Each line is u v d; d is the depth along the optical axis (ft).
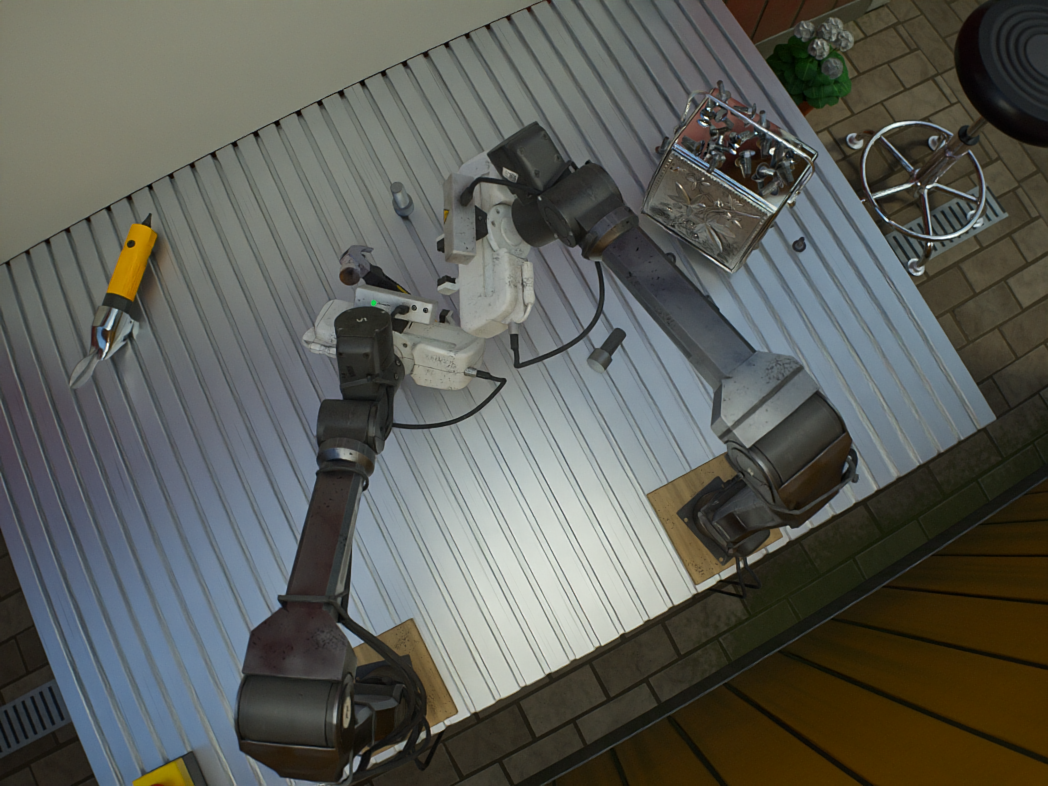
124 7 2.622
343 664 1.837
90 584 3.242
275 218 3.587
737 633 5.962
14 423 3.387
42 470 3.342
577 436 3.412
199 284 3.521
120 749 3.095
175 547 3.273
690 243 3.463
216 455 3.356
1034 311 6.510
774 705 4.559
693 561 3.223
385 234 3.609
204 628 3.203
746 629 5.969
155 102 3.153
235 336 3.489
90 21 2.595
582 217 2.065
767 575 6.056
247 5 2.927
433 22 3.593
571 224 2.067
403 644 3.155
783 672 5.060
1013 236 6.656
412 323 2.858
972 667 3.540
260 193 3.614
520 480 3.333
